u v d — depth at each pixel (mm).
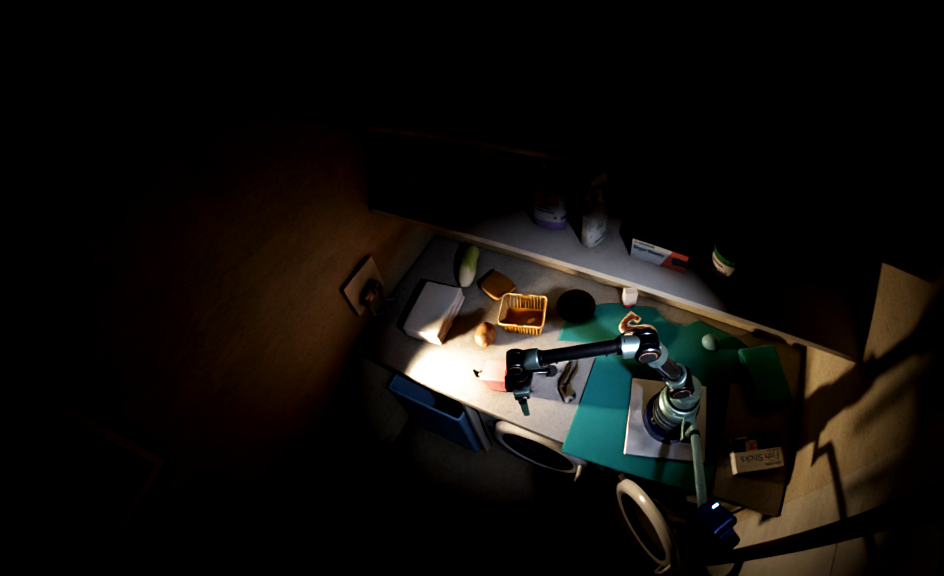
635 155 914
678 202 1219
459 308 1692
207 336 1007
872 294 919
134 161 682
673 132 962
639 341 900
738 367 1385
